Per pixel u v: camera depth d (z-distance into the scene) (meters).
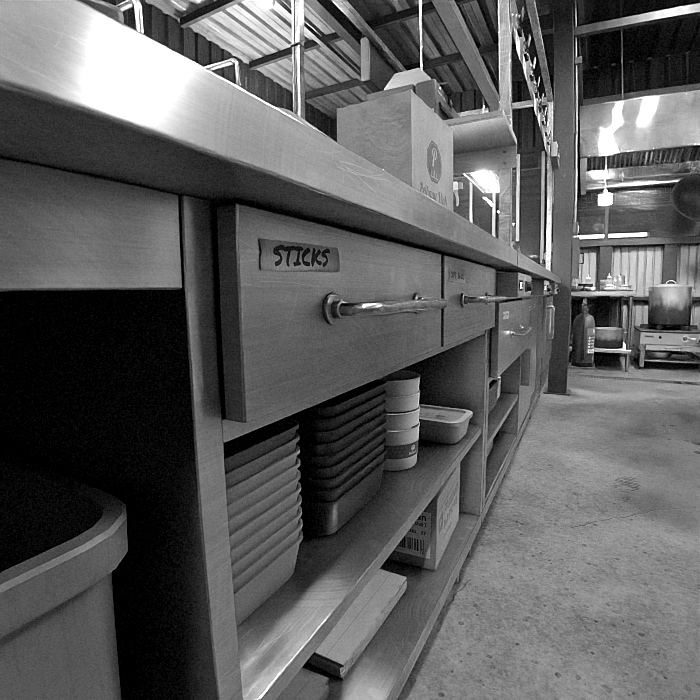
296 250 0.336
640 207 6.920
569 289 3.245
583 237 7.332
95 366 0.331
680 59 4.604
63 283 0.207
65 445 0.368
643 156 4.553
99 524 0.272
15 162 0.184
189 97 0.182
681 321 4.252
